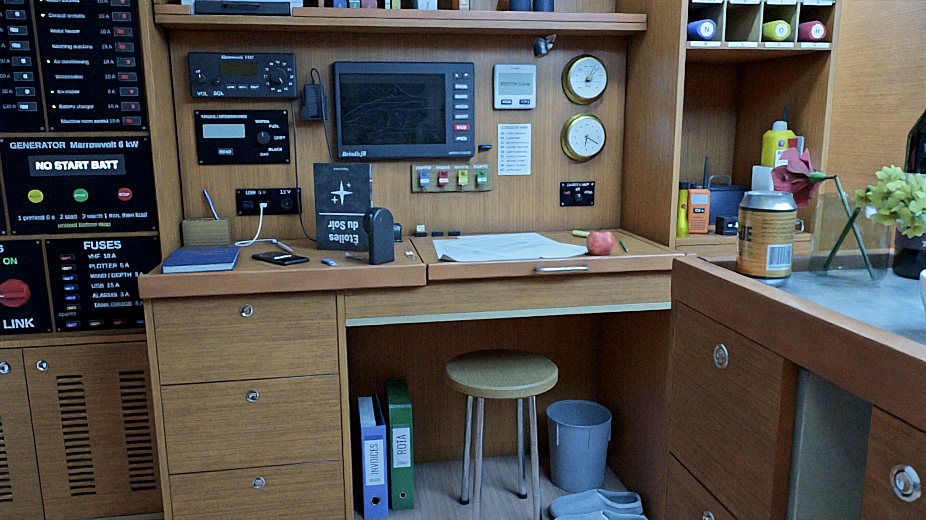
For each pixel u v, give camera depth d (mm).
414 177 2043
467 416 2034
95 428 1851
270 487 1671
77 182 1741
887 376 576
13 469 1835
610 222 2184
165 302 1547
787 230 841
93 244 1776
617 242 1940
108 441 1864
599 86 2063
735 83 2274
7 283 1742
